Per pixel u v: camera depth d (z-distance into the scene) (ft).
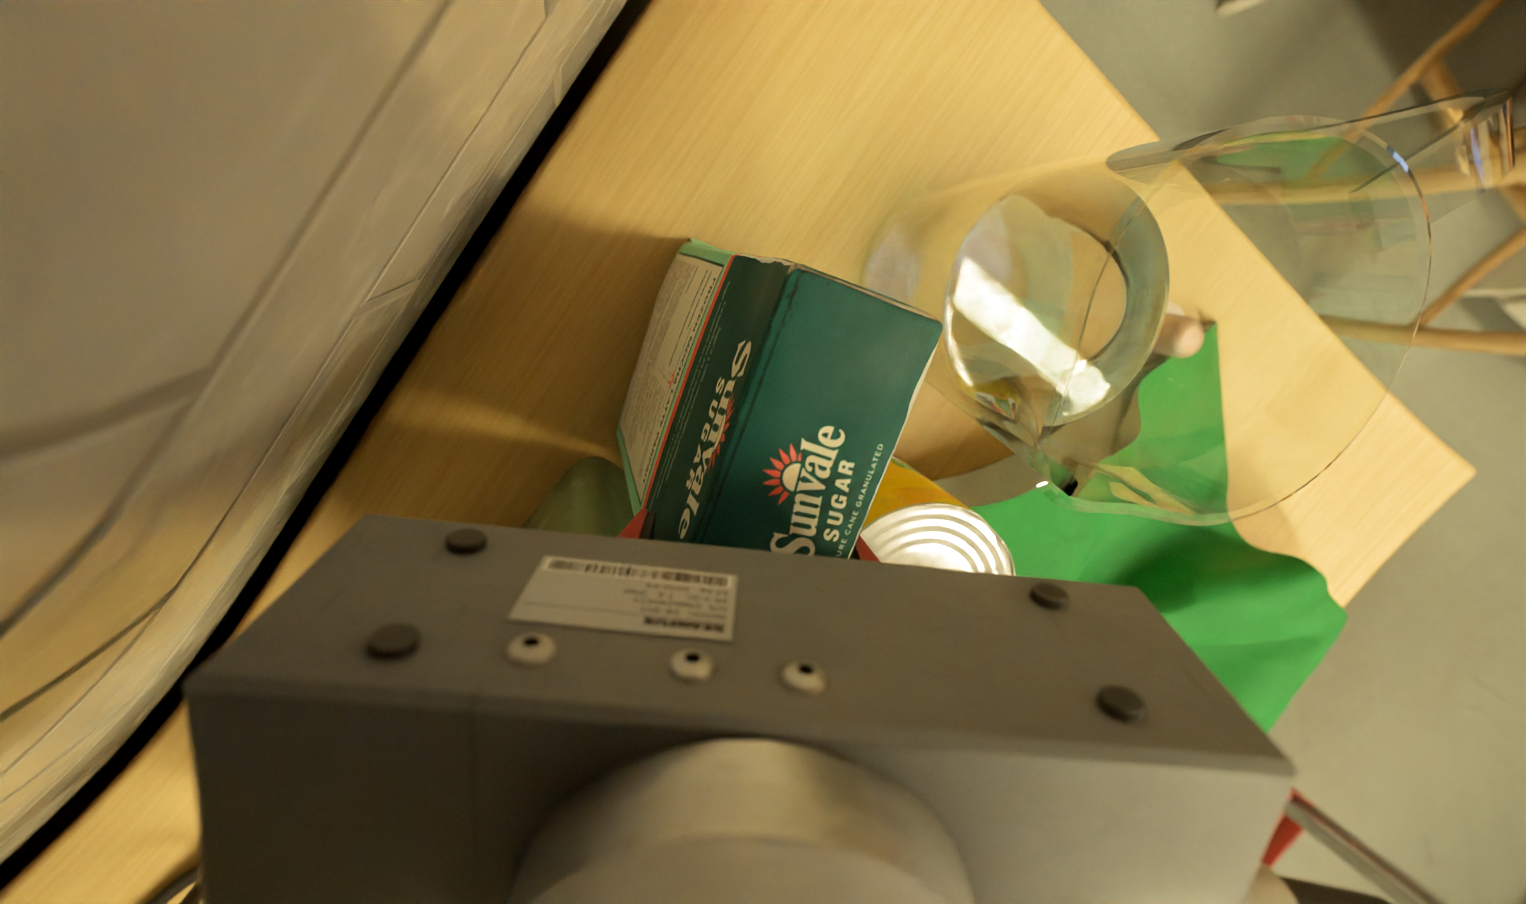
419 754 0.309
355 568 0.376
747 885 0.241
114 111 0.164
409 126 0.360
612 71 0.979
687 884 0.242
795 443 0.562
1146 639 0.404
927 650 0.370
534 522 1.047
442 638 0.334
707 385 0.667
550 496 1.070
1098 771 0.321
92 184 0.172
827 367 0.552
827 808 0.282
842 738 0.312
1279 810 0.331
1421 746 6.519
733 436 0.552
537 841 0.312
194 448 0.362
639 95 0.995
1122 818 0.331
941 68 1.080
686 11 0.980
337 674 0.305
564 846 0.287
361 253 0.435
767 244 1.090
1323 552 1.537
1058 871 0.342
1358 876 6.800
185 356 0.274
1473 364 5.460
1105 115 1.160
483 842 0.327
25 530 0.268
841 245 1.117
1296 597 1.290
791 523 0.580
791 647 0.358
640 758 0.308
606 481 0.996
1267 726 1.491
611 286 1.053
